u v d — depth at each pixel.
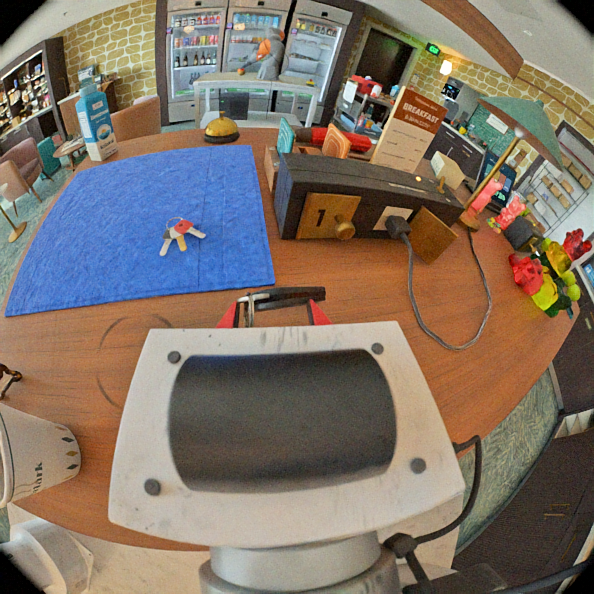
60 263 0.197
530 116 0.171
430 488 0.050
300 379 0.059
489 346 0.281
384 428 0.052
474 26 0.702
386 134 0.285
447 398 0.225
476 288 0.343
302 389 0.057
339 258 0.297
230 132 0.403
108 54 1.169
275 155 0.330
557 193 2.654
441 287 0.317
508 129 1.725
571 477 0.411
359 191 0.244
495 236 0.499
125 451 0.050
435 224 0.279
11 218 1.036
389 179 0.270
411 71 2.601
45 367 0.138
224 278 0.242
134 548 0.115
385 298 0.280
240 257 0.260
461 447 0.082
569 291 0.523
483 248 0.431
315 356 0.070
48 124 1.393
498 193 0.584
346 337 0.100
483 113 1.990
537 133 0.174
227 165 0.360
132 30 1.019
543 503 0.438
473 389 0.238
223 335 0.095
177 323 0.209
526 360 0.288
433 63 2.314
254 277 0.251
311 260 0.285
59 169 1.551
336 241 0.313
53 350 0.151
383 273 0.301
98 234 0.233
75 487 0.091
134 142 0.385
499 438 1.052
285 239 0.295
